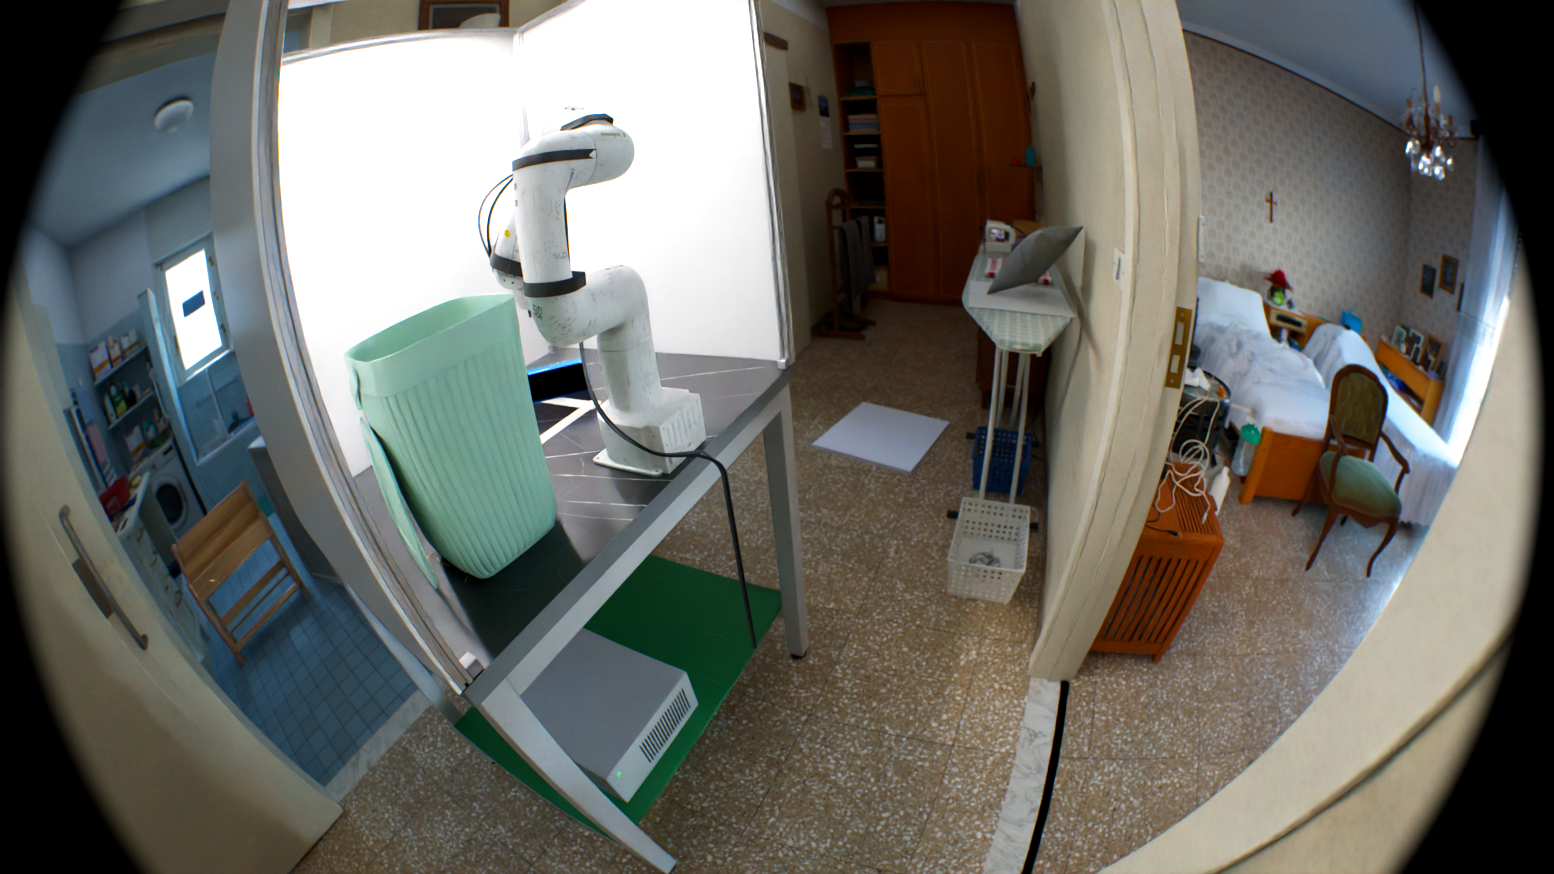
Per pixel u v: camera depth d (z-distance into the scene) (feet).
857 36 11.393
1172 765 2.625
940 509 6.564
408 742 3.560
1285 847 0.215
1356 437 3.485
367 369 1.314
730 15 2.480
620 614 4.439
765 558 6.123
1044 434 7.483
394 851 2.305
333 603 5.273
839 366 10.987
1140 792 2.550
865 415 8.859
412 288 2.935
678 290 3.625
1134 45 1.661
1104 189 3.090
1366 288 5.535
